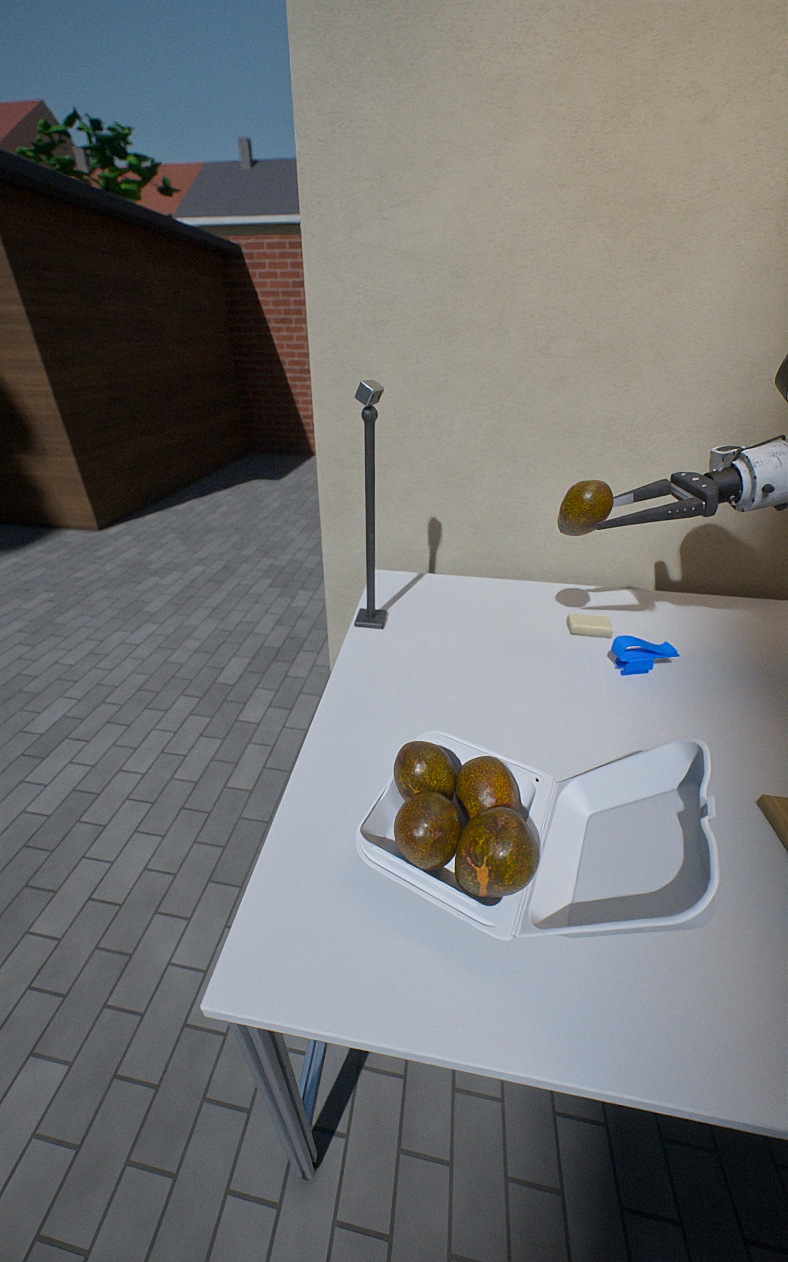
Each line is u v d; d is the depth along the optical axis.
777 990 0.412
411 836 0.443
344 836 0.536
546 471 1.013
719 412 0.902
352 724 0.691
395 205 0.823
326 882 0.491
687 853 0.382
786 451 0.600
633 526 1.042
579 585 1.086
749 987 0.414
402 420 1.009
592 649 0.863
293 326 5.130
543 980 0.417
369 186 0.816
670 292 0.821
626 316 0.849
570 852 0.480
